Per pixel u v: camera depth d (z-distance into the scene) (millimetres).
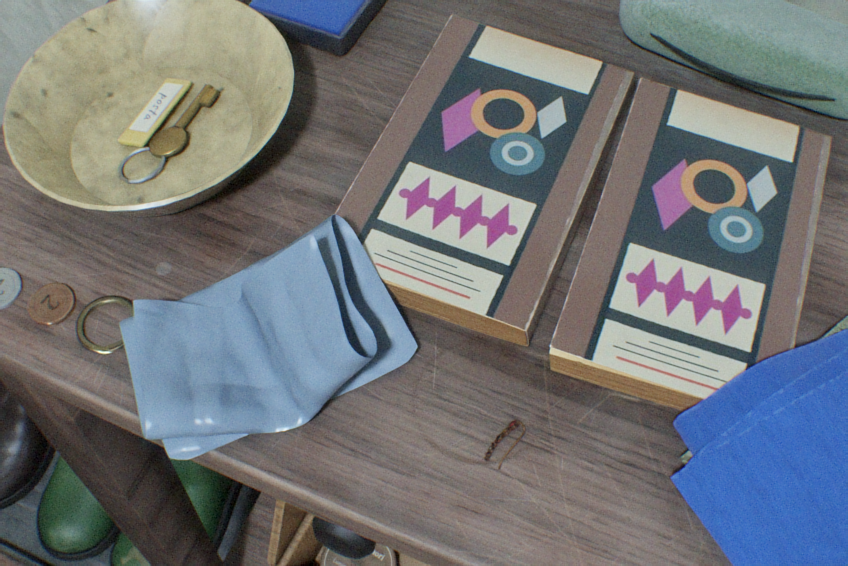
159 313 488
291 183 559
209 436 479
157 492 787
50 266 536
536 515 456
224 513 1280
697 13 566
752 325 485
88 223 550
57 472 1280
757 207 522
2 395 1302
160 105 576
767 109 579
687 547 446
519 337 496
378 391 492
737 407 453
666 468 466
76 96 582
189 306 499
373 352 457
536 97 565
